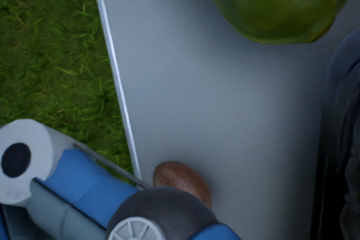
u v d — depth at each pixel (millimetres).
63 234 133
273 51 228
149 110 267
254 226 252
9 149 145
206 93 248
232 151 249
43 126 144
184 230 118
